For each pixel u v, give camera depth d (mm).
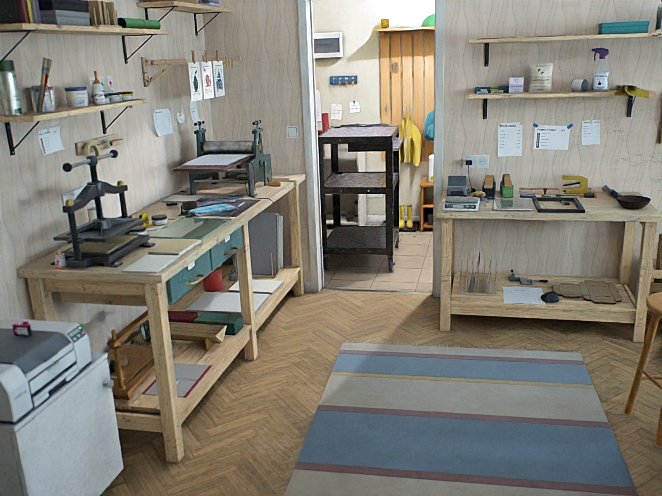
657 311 2701
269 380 3484
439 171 4297
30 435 2112
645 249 3608
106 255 2652
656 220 3519
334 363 3647
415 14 5961
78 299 2774
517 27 3955
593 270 4278
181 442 2824
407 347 3795
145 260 2698
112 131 3337
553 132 4083
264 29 4287
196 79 3732
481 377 3421
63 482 2290
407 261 5347
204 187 4183
